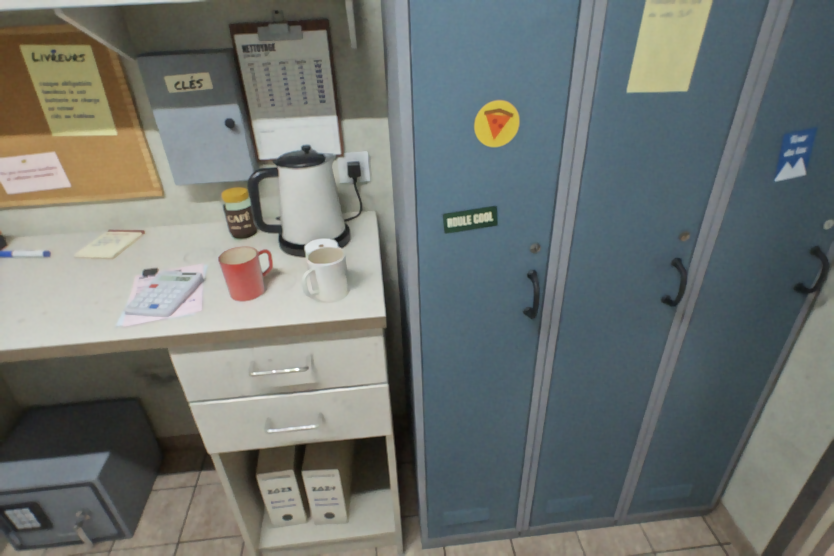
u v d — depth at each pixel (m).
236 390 1.050
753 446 1.346
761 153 0.895
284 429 1.071
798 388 1.181
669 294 1.046
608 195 0.908
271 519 1.440
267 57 1.158
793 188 0.940
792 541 1.240
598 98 0.813
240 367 1.019
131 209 1.336
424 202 0.879
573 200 0.907
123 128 1.212
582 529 1.512
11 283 1.129
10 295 1.085
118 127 1.209
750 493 1.373
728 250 1.001
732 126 0.862
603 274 1.001
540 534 1.503
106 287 1.099
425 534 1.424
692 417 1.268
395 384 1.771
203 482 1.711
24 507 1.408
